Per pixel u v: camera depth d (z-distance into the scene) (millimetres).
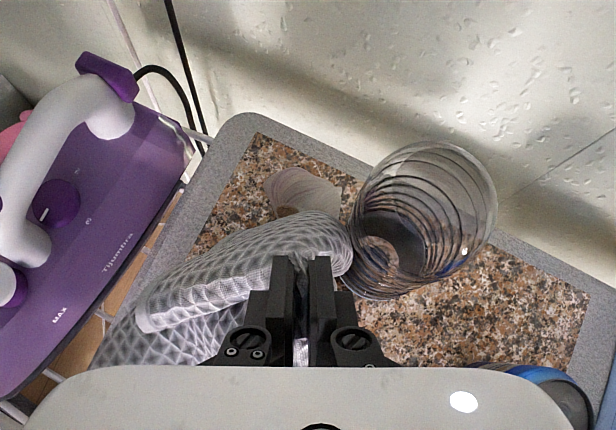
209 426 74
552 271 412
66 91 292
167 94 713
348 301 149
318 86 498
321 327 127
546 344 393
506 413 78
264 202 406
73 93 294
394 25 359
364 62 423
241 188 408
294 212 359
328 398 81
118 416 76
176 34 431
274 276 146
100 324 1213
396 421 76
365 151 591
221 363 112
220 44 505
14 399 1056
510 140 426
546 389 269
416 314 393
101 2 527
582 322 400
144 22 530
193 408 78
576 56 298
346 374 87
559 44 297
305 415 77
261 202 406
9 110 1155
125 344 247
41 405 79
